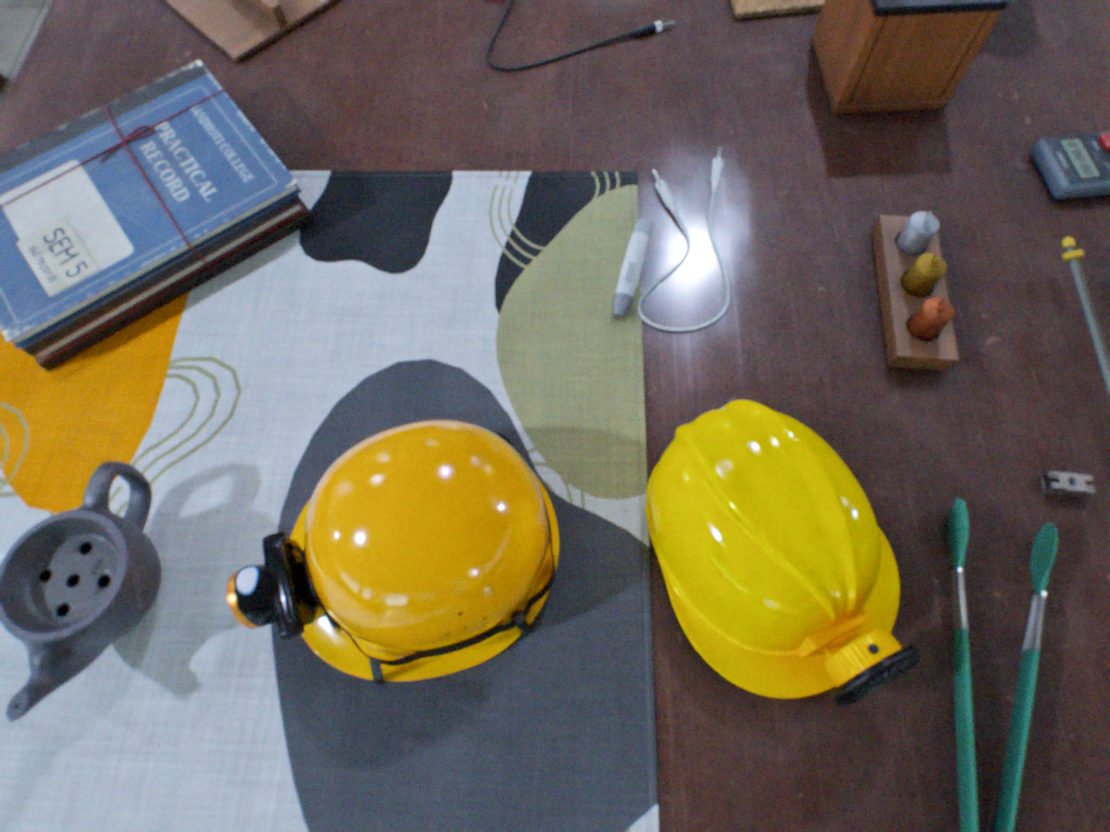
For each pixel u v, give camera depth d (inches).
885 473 22.69
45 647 18.38
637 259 25.17
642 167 28.30
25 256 24.42
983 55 30.54
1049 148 27.21
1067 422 23.29
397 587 17.33
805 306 25.39
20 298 23.71
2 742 19.86
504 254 26.58
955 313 25.14
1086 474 22.53
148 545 20.14
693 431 20.19
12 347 25.32
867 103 28.86
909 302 24.36
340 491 18.15
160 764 19.54
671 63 30.74
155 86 27.83
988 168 27.89
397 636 18.21
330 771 19.38
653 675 20.28
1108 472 22.54
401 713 19.96
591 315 25.36
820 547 17.93
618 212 27.30
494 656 20.55
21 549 19.39
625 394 24.01
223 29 31.81
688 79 30.31
